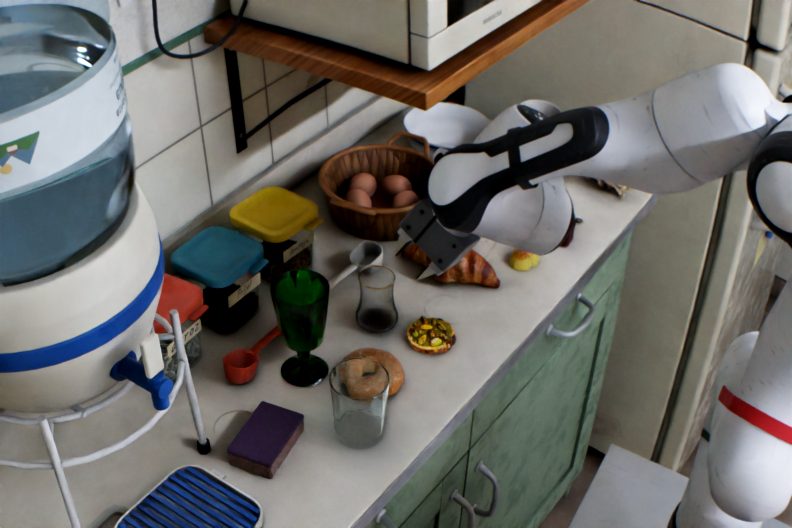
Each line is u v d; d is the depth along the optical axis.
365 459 1.282
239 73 1.429
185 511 1.264
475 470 1.588
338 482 1.265
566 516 2.254
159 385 1.045
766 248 1.875
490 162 1.006
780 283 2.581
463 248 1.235
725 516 1.075
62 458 1.347
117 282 0.987
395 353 1.391
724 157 0.822
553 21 1.295
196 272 1.370
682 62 1.448
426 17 1.088
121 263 0.984
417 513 1.481
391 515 1.403
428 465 1.419
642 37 1.472
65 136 0.842
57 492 1.312
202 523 1.249
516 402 1.593
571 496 2.286
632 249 1.817
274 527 1.236
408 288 1.472
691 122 0.817
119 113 0.894
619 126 0.886
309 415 1.339
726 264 1.666
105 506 1.288
